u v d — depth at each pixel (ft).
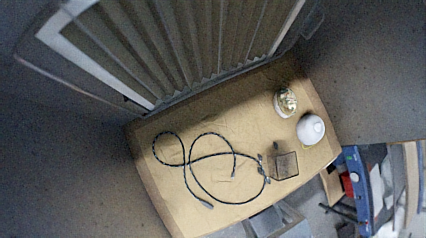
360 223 1.783
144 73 0.969
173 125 1.682
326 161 1.563
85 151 0.913
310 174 1.544
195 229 1.461
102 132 1.247
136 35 0.637
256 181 1.555
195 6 0.637
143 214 1.235
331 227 3.764
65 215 0.477
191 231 1.456
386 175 1.488
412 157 0.983
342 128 1.470
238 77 1.774
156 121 1.693
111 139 1.357
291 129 1.649
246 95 1.730
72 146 0.791
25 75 0.364
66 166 0.665
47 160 0.527
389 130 0.779
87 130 1.032
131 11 0.479
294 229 1.943
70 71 0.590
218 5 0.666
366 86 0.943
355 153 1.912
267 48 1.440
